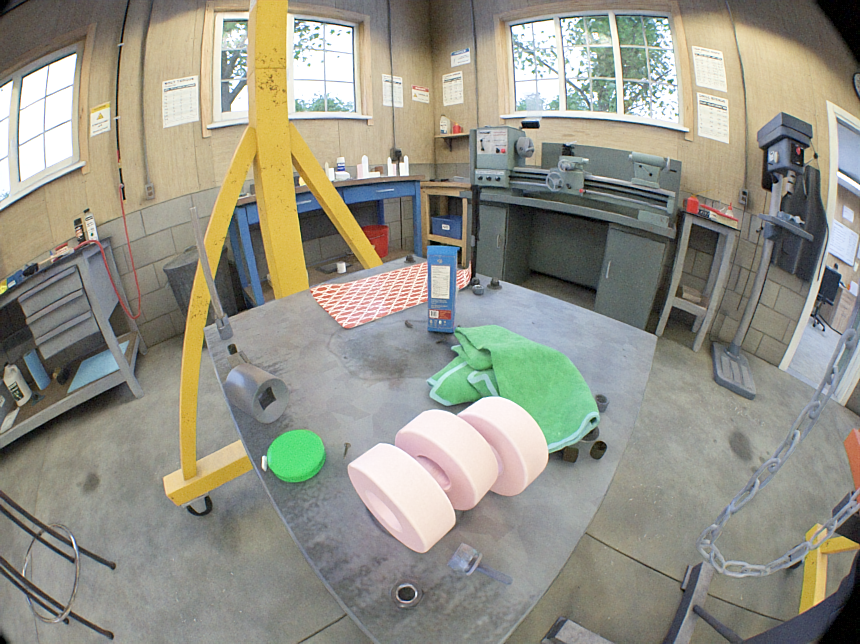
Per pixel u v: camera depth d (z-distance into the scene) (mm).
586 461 200
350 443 236
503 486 174
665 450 843
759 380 999
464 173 2812
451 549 153
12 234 571
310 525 167
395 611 116
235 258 1919
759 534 339
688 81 941
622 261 1444
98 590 283
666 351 1421
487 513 174
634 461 843
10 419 506
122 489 689
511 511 173
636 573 482
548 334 376
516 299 477
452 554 150
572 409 231
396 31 2003
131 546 502
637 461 839
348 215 771
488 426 169
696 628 223
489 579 132
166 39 872
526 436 159
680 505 619
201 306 575
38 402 727
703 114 993
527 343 291
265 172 559
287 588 552
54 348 736
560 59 1623
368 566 143
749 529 385
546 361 277
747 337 1253
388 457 148
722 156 1027
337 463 217
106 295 1128
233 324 435
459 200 3000
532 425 165
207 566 551
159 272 1592
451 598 123
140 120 1074
